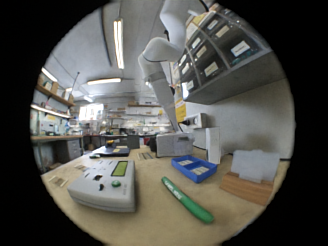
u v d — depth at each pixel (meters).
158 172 0.195
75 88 1.528
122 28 0.575
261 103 0.110
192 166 0.198
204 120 0.373
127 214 0.053
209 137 0.208
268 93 0.075
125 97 3.781
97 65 1.312
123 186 0.085
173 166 0.230
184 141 0.332
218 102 0.297
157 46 0.144
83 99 2.876
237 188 0.058
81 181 0.059
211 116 0.346
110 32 0.560
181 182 0.140
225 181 0.085
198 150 0.382
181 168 0.184
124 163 0.179
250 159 0.133
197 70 0.211
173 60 0.224
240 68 0.082
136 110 3.920
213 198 0.072
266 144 0.092
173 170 0.202
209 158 0.202
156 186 0.131
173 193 0.099
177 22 0.100
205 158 0.258
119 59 1.373
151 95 4.014
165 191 0.115
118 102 3.645
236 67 0.087
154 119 4.172
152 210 0.068
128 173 0.128
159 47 0.145
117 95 3.494
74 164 0.135
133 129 3.753
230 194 0.063
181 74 0.320
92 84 1.957
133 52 1.300
